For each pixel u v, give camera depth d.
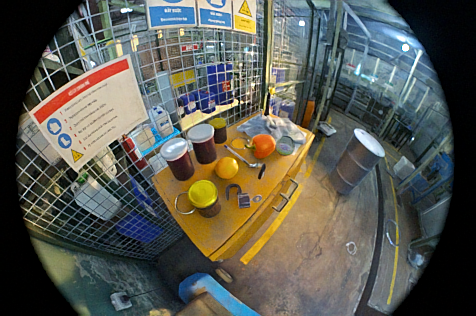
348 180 1.077
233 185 0.372
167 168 0.432
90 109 0.162
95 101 0.165
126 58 0.172
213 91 2.370
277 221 1.105
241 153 0.476
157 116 1.588
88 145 0.192
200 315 0.241
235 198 0.351
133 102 0.261
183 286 0.457
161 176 0.406
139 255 0.605
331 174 1.375
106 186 0.316
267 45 0.505
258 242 0.974
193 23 0.227
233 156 0.466
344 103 3.205
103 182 0.301
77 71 0.203
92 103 0.160
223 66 1.958
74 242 0.174
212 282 0.537
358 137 0.863
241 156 0.465
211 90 2.381
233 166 0.359
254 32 0.394
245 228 0.291
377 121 2.425
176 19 0.186
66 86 0.081
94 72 0.126
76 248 0.169
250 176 0.403
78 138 0.158
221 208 0.330
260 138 0.419
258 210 0.325
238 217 0.311
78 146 0.164
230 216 0.313
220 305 0.350
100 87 0.159
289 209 1.182
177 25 0.203
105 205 0.366
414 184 0.660
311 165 1.585
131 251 0.527
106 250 0.343
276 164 0.434
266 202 0.340
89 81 0.127
